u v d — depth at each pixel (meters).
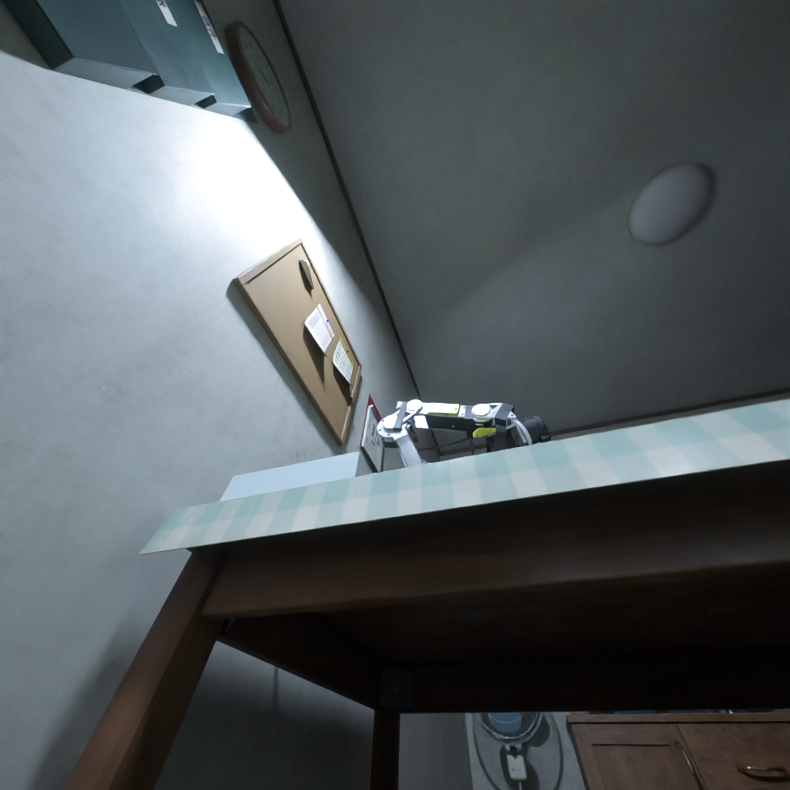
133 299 0.414
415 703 0.666
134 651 0.325
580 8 1.319
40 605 0.269
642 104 1.498
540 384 2.540
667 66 1.418
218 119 0.708
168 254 0.486
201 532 0.326
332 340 1.032
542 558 0.249
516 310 2.154
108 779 0.218
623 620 0.497
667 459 0.238
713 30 1.348
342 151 1.636
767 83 1.444
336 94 1.502
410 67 1.439
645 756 1.143
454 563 0.267
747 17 1.323
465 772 1.382
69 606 0.286
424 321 2.221
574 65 1.423
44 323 0.317
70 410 0.321
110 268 0.394
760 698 0.538
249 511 0.331
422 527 0.302
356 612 0.504
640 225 1.762
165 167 0.522
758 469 0.252
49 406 0.305
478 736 1.560
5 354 0.284
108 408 0.355
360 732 0.682
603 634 0.543
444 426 0.810
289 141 1.110
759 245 1.866
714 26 1.341
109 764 0.223
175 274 0.490
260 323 0.674
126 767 0.225
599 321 2.190
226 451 0.505
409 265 1.986
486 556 0.263
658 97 1.481
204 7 0.649
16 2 0.347
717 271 1.963
